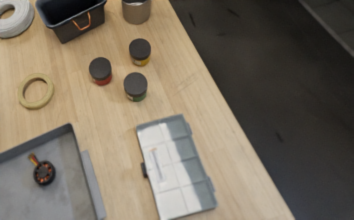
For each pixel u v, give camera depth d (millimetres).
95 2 1091
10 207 785
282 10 2047
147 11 1031
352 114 1651
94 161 823
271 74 1804
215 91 897
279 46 1900
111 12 1105
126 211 755
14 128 898
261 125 1652
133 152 825
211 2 2144
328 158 1548
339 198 1462
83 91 939
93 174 758
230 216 732
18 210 779
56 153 842
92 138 857
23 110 926
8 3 1115
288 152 1573
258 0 2112
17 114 921
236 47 1924
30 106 906
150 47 931
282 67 1822
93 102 916
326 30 1934
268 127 1643
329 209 1443
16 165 837
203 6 2131
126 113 886
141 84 865
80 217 755
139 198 767
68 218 757
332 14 1994
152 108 887
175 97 898
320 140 1593
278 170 1533
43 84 968
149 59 964
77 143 801
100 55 1006
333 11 2006
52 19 1064
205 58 1901
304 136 1608
